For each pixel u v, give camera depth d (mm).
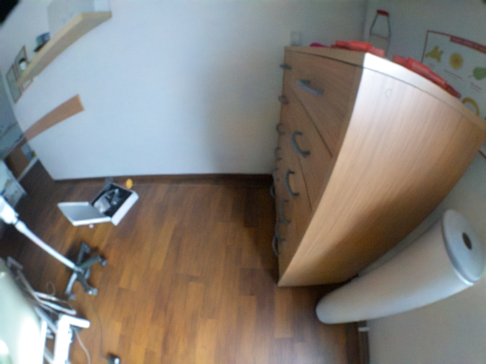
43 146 1044
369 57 122
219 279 879
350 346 583
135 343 580
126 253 951
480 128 128
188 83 849
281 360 581
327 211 329
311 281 773
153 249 988
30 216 1080
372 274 395
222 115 1015
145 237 1044
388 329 440
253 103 951
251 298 809
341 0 429
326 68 237
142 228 1093
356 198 296
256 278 884
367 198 295
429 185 253
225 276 892
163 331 657
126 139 1125
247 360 587
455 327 155
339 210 325
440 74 233
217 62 763
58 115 821
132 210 1202
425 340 240
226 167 1340
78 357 387
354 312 427
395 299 266
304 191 428
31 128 809
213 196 1296
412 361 241
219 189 1345
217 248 1009
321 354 581
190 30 611
